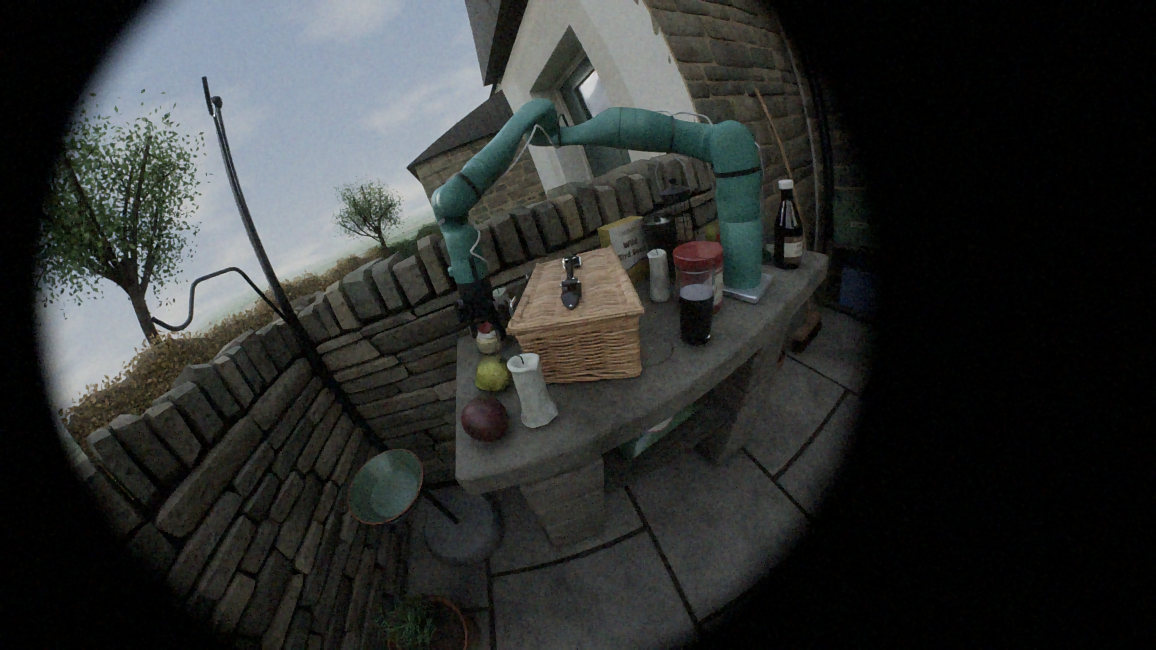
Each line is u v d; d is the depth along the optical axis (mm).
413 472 494
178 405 285
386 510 409
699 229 653
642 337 384
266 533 307
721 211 300
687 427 484
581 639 229
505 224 663
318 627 217
